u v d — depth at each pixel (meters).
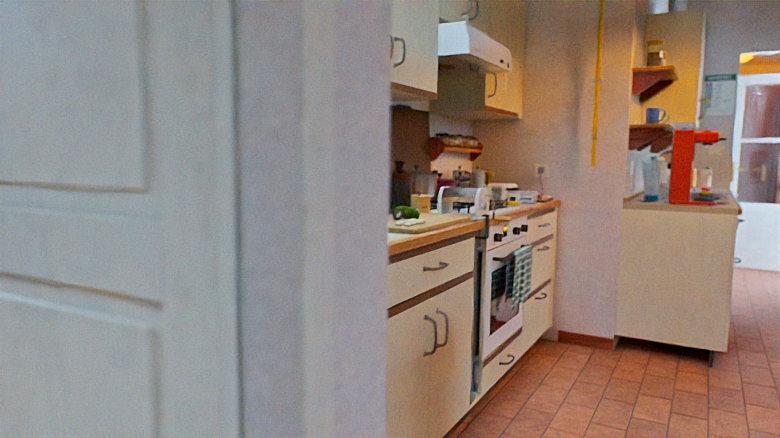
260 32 0.767
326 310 0.819
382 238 0.970
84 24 0.871
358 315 0.918
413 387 1.861
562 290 3.526
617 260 3.349
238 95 0.797
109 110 0.863
